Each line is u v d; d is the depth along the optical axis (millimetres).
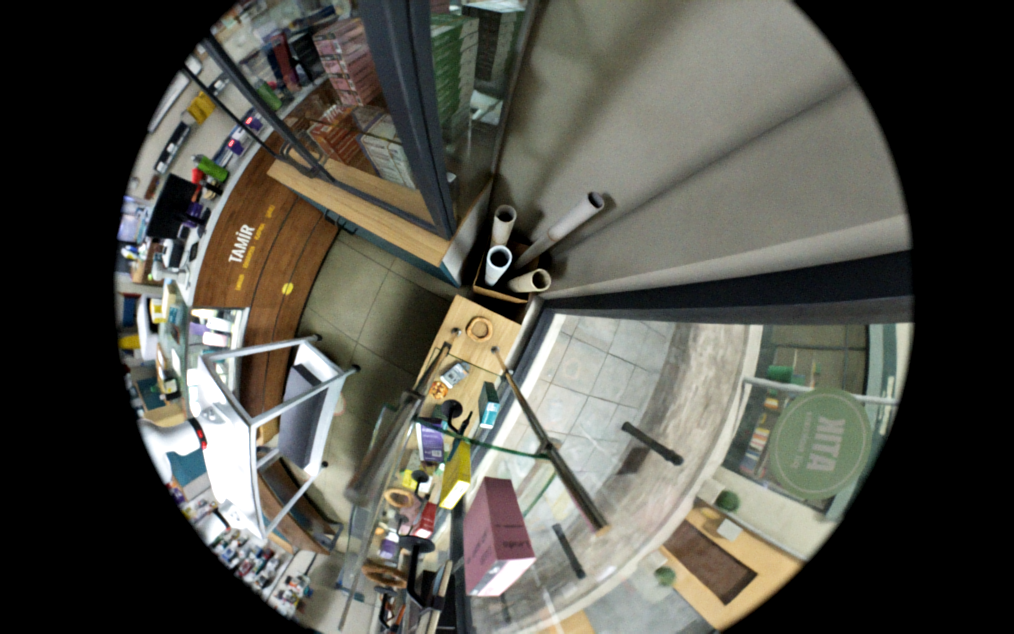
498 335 903
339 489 872
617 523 1436
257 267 522
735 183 163
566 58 184
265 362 662
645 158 299
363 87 187
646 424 1602
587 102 250
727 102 112
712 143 185
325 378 871
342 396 1055
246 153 251
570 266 709
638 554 1350
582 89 229
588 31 128
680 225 268
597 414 1482
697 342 1877
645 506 1556
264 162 350
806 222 63
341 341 1107
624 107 226
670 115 193
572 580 1157
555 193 547
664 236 301
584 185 462
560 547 1240
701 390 1874
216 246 255
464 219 533
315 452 747
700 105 146
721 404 2043
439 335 846
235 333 433
